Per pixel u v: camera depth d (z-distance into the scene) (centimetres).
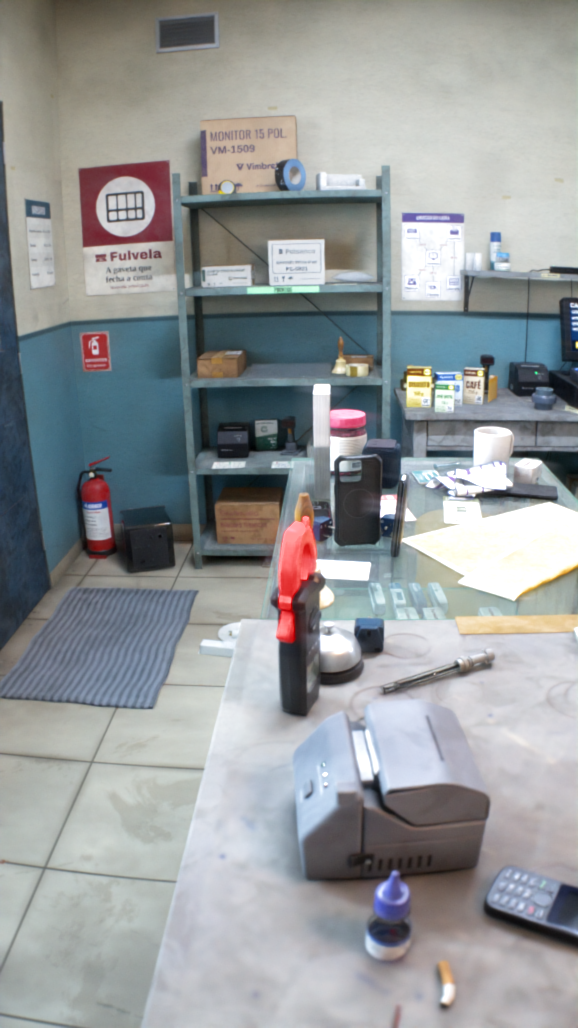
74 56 301.2
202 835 60.0
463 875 54.2
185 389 314.3
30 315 298.1
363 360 325.6
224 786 66.3
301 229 324.6
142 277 337.4
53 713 234.1
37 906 155.6
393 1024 29.8
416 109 300.4
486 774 66.1
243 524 342.8
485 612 157.2
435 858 53.6
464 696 78.8
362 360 325.6
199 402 353.0
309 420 356.4
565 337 306.8
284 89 301.9
